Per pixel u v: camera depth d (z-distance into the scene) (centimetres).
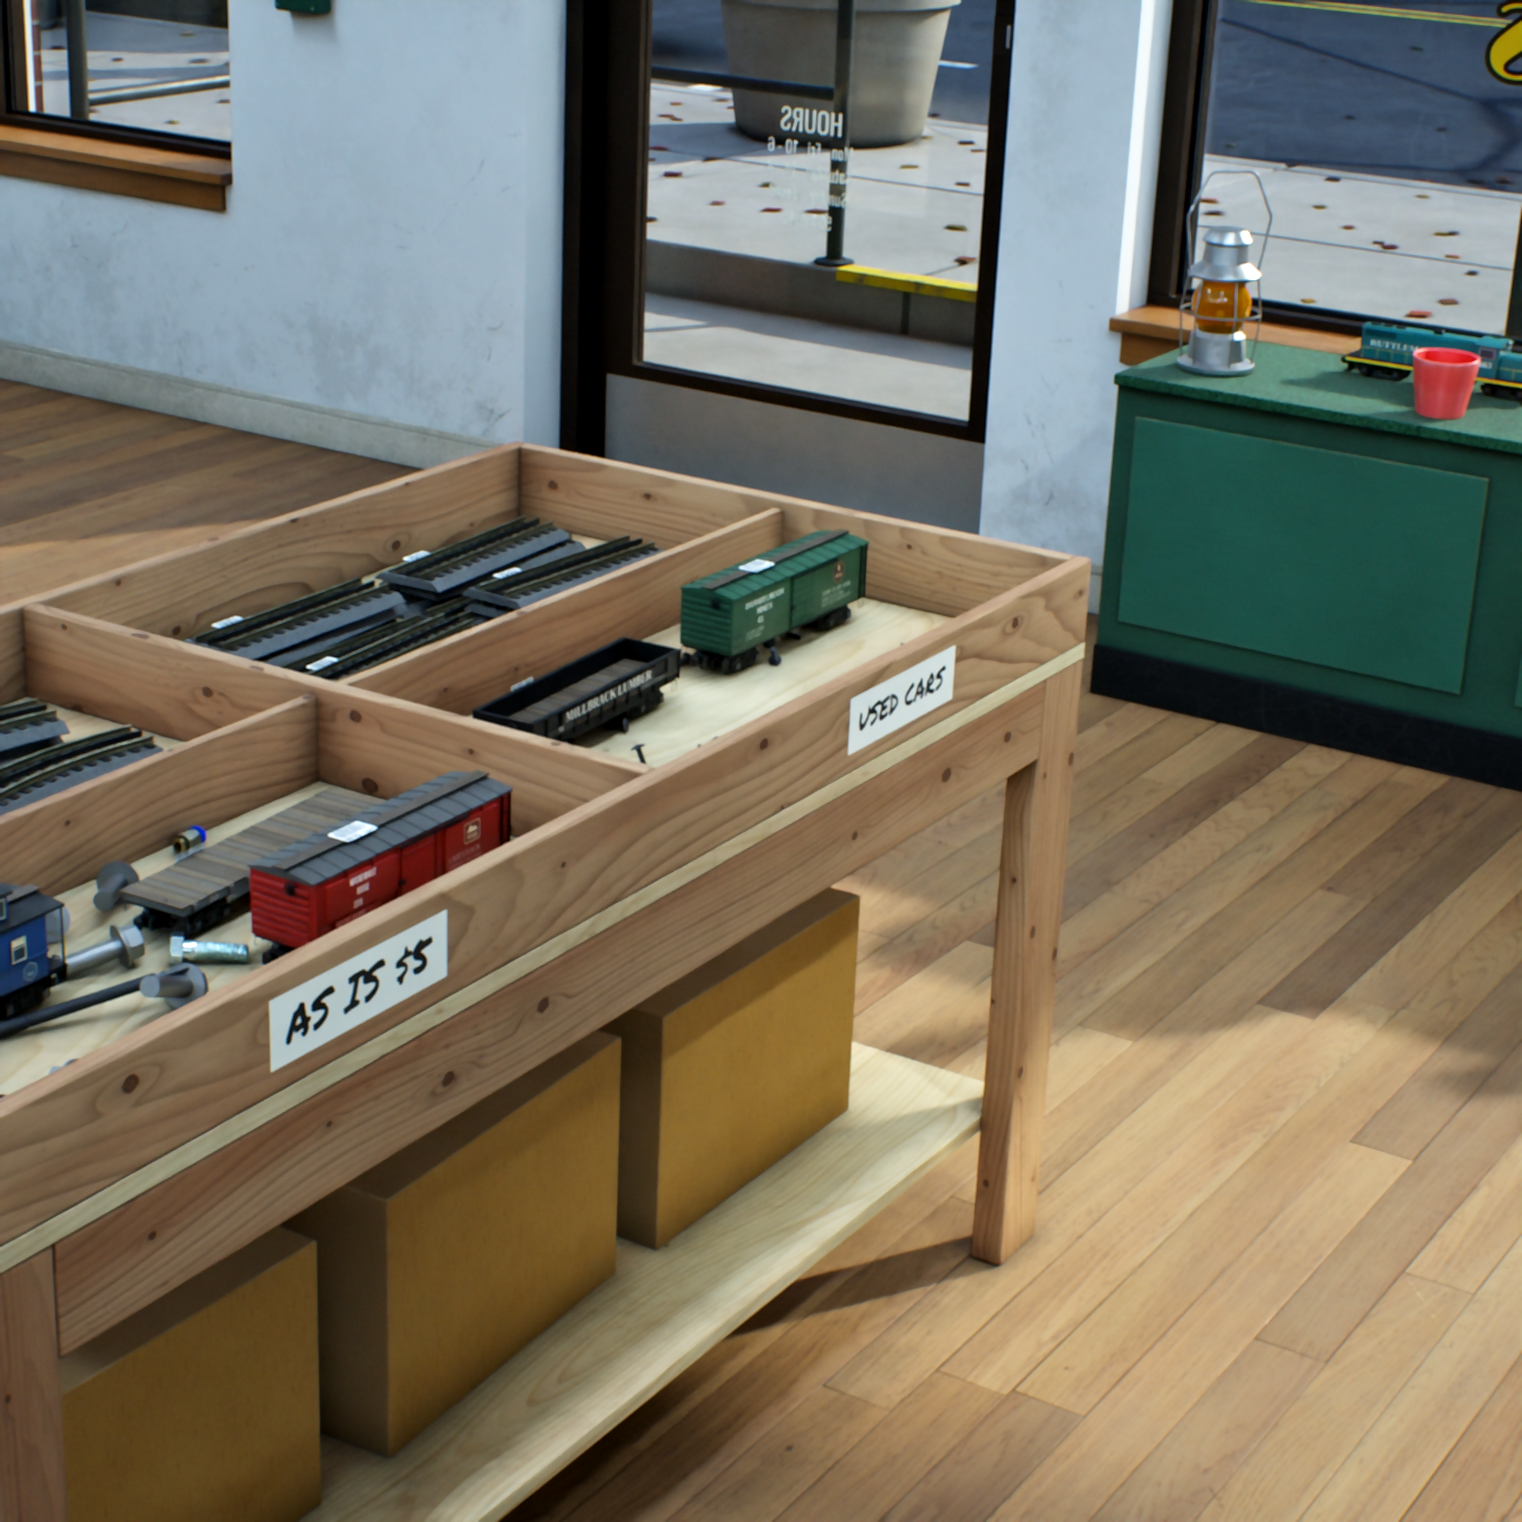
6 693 276.6
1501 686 472.6
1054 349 546.3
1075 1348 311.9
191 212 651.0
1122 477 498.3
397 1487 253.2
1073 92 529.4
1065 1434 296.5
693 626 291.2
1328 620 484.9
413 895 215.5
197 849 235.7
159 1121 194.5
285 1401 242.5
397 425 635.8
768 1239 295.5
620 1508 281.6
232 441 650.4
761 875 258.7
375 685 265.4
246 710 263.8
